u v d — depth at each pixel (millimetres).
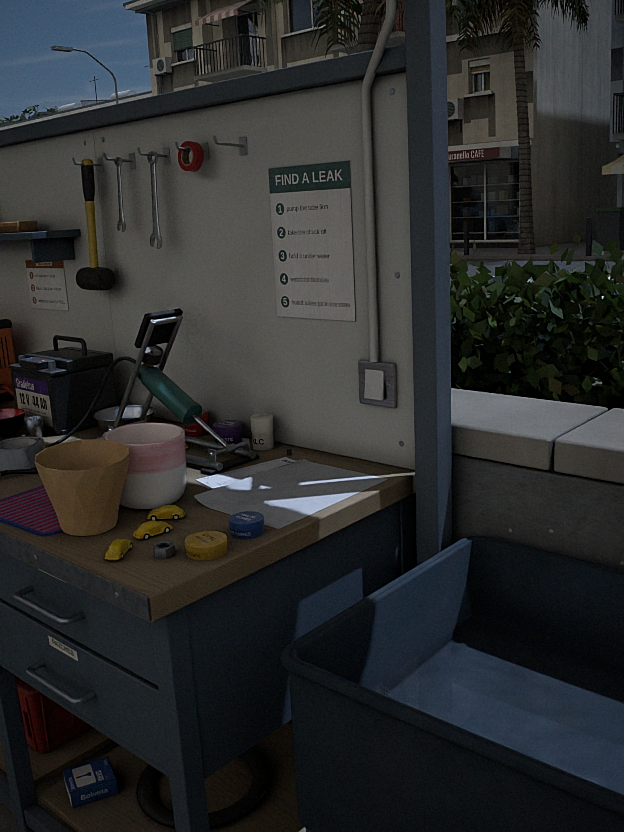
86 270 2028
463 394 1735
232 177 1719
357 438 1644
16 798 1695
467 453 1504
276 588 1328
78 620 1341
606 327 1826
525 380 2128
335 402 1662
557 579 1391
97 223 2071
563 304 1970
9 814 1961
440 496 1494
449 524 1531
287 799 1672
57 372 1924
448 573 1428
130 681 1271
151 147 1870
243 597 1272
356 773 1075
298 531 1314
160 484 1407
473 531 1541
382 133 1449
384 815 1057
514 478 1457
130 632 1237
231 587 1249
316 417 1707
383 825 1062
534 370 1952
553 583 1398
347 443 1665
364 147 1457
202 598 1206
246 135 1667
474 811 951
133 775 1766
